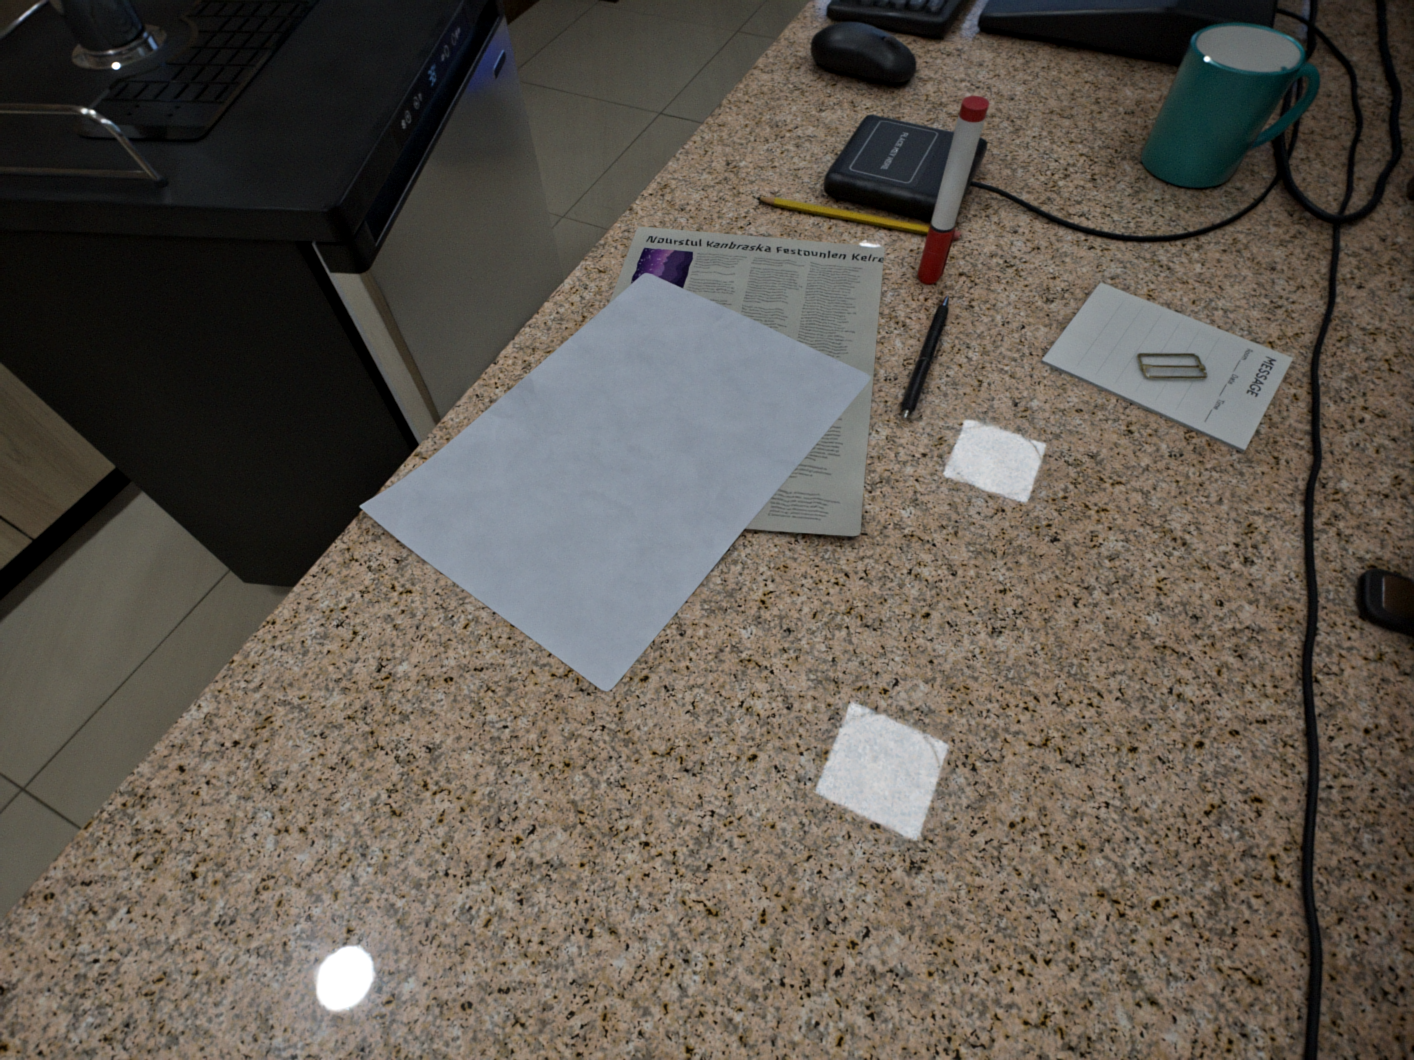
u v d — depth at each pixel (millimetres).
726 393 534
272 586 1526
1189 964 337
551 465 505
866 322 568
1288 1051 318
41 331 905
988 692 409
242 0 954
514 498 492
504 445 517
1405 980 330
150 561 1571
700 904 358
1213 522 461
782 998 336
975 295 580
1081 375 527
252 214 720
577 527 478
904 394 528
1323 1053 317
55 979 353
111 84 849
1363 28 774
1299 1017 324
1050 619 430
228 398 972
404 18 914
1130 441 497
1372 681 403
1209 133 601
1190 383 519
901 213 639
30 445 1416
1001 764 388
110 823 391
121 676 1432
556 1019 336
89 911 369
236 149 769
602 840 376
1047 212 632
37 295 854
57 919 367
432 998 342
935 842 369
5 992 351
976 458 495
